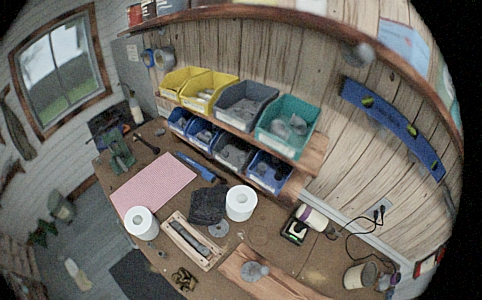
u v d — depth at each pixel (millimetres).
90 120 1222
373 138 277
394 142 223
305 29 254
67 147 1181
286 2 228
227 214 594
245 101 495
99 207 1441
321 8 142
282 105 425
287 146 307
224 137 538
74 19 561
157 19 309
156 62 623
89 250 1068
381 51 86
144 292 901
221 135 515
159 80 820
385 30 76
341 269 383
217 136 537
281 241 514
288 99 405
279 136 339
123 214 575
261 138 355
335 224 531
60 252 917
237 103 484
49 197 1024
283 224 562
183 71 568
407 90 131
